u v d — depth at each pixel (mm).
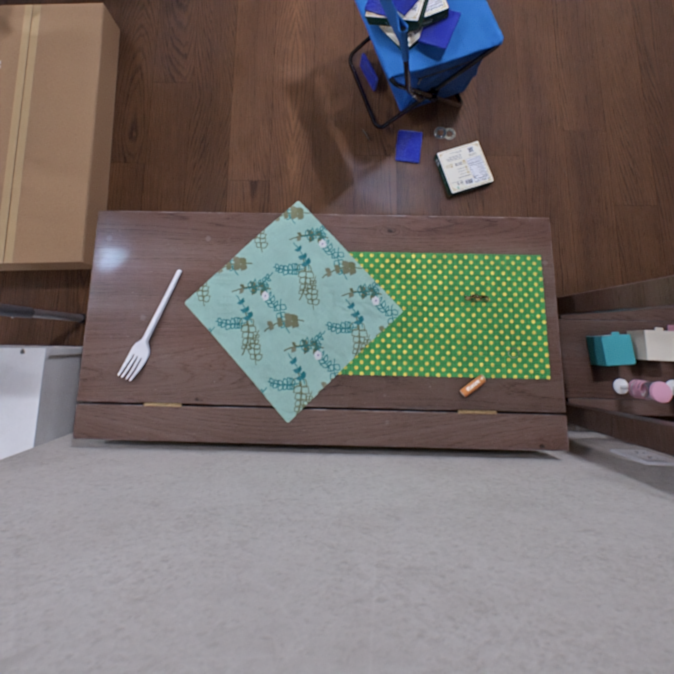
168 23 1593
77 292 1416
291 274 952
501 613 379
